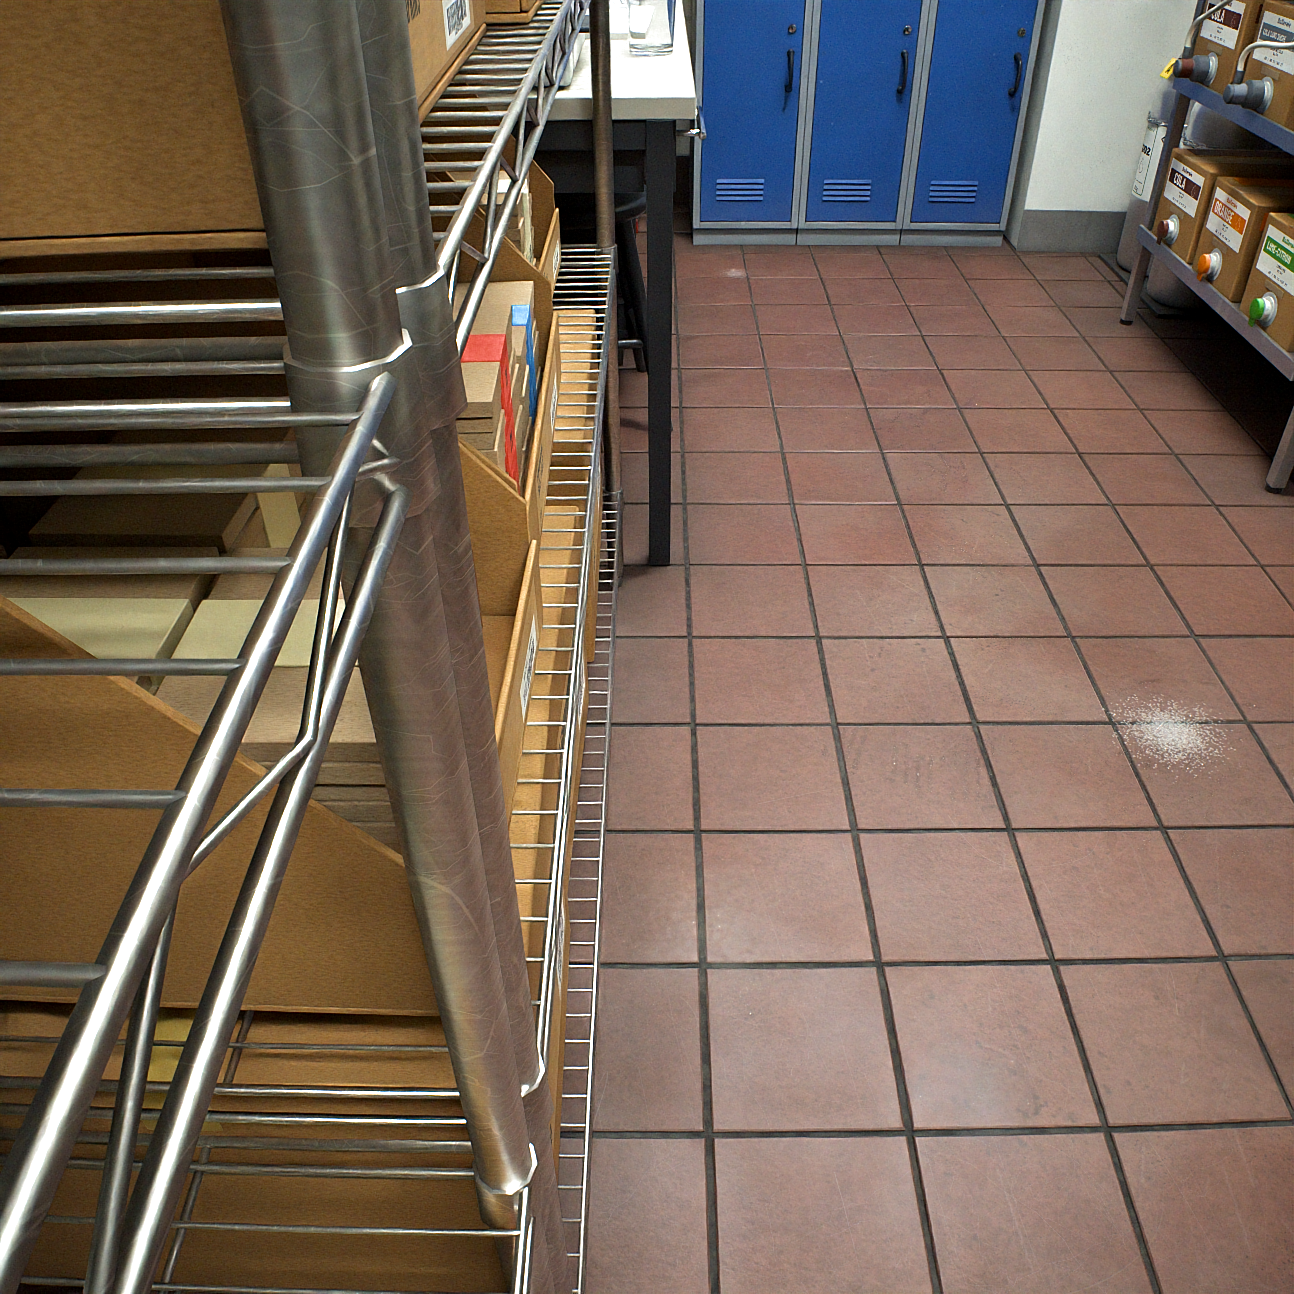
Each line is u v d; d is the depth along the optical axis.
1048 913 1.260
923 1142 1.043
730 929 1.249
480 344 0.796
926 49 2.805
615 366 1.543
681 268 2.990
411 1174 0.470
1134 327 2.663
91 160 0.275
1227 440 2.189
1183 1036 1.129
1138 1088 1.083
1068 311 2.743
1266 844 1.338
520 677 0.665
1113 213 3.040
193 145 0.274
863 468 2.095
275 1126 0.612
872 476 2.070
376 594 0.215
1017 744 1.486
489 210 0.375
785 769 1.452
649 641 1.672
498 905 0.413
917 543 1.885
